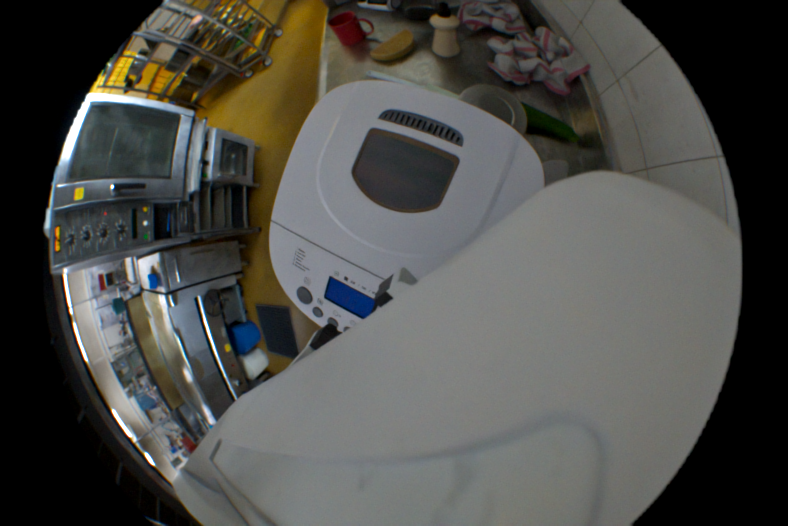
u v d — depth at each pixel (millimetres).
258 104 1416
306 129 174
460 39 337
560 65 236
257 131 1466
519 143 137
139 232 551
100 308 1980
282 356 1831
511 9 204
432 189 159
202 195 1124
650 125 106
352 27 323
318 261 199
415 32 355
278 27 1162
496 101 230
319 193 182
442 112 142
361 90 152
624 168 227
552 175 306
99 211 262
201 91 1242
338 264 193
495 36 282
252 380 1723
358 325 52
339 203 178
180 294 995
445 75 378
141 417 2607
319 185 179
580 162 347
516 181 145
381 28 367
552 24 175
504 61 296
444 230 163
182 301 1007
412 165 158
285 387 54
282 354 1830
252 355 1748
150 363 960
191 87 1098
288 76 1306
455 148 147
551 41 198
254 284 1741
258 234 1631
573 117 316
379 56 378
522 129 231
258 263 1685
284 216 198
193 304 1124
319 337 110
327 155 171
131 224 492
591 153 298
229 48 890
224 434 62
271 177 1510
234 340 1728
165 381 1073
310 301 216
